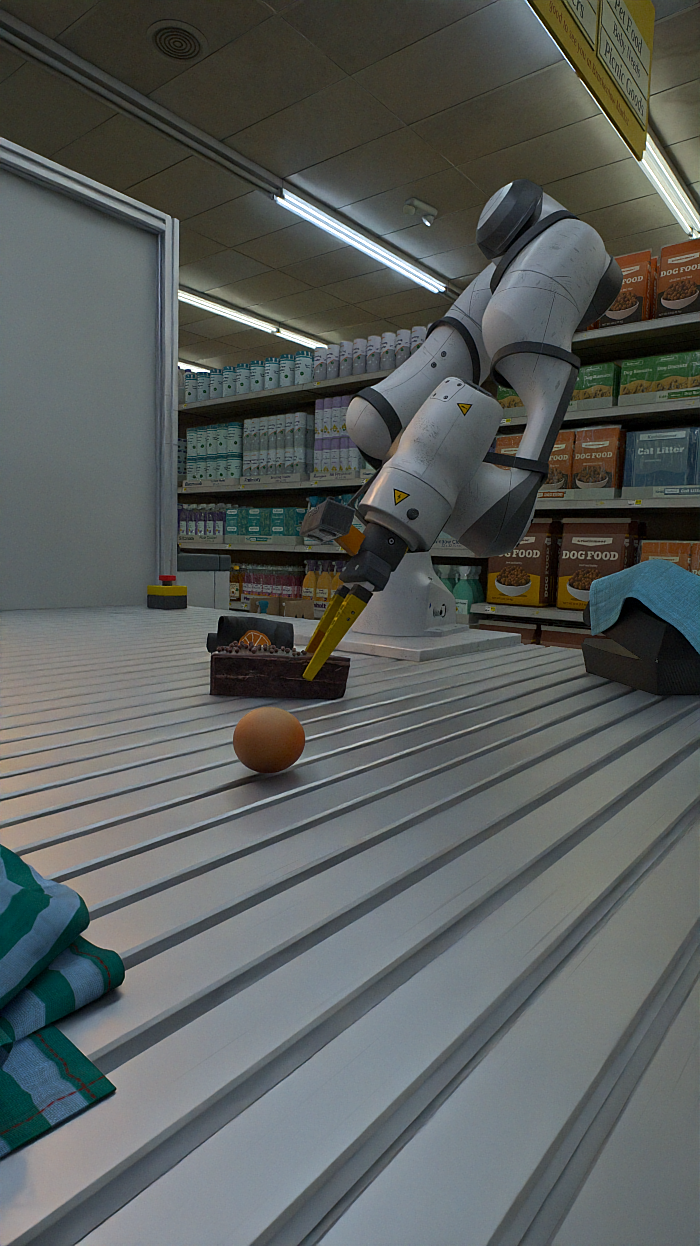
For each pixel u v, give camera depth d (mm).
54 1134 179
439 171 5211
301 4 3650
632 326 2988
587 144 4808
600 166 5077
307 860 342
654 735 640
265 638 917
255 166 5163
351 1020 240
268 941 270
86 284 1607
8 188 1457
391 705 695
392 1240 154
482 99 4370
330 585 4132
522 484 799
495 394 3825
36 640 1078
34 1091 191
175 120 4608
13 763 478
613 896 328
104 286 1641
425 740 569
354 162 5125
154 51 4014
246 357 10460
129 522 1748
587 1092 199
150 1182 178
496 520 787
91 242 1607
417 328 3698
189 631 1251
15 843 351
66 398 1594
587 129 4641
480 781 470
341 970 253
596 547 3135
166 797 422
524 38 3841
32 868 304
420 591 1128
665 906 307
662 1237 156
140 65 4151
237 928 279
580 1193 167
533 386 833
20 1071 198
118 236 1657
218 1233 154
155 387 1771
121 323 1683
